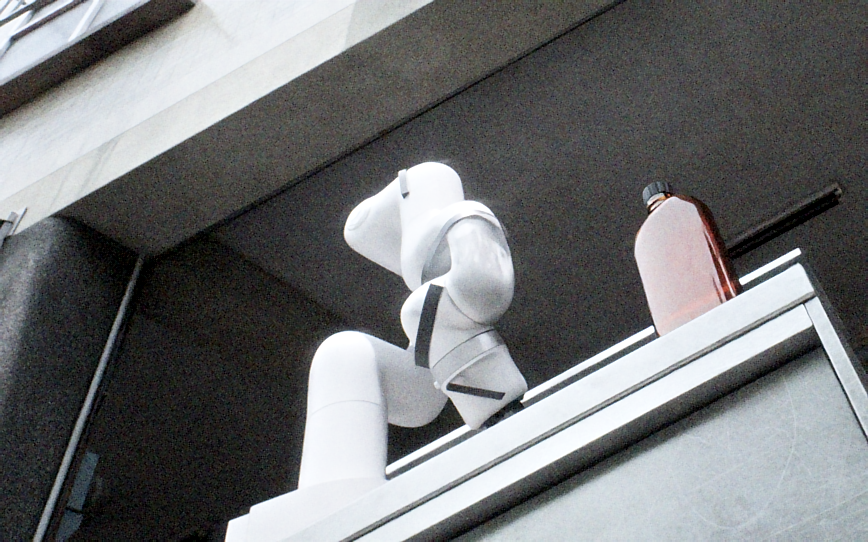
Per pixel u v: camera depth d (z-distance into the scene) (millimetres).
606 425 537
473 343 784
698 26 3425
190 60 3142
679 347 551
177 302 3167
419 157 3407
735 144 3963
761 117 3899
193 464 4237
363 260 3684
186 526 4568
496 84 3291
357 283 3766
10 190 2975
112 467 4054
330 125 2800
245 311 3310
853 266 5002
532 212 3826
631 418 533
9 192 2966
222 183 2814
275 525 673
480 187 3622
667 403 532
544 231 3935
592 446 537
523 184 3692
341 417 772
